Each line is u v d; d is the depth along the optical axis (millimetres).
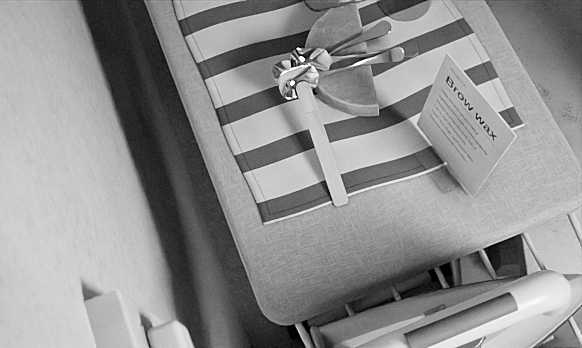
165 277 819
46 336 373
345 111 815
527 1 989
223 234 1701
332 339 684
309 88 803
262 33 869
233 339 1289
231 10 882
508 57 839
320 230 780
